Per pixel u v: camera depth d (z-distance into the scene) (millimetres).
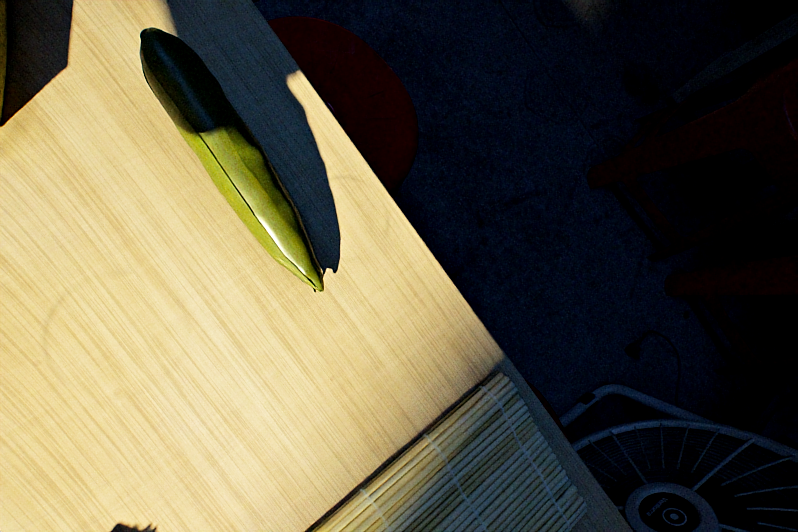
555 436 346
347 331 307
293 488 281
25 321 252
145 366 266
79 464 249
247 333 287
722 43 1675
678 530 768
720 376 1421
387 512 287
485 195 1251
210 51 308
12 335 249
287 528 277
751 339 1489
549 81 1389
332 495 288
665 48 1581
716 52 1659
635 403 1301
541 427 343
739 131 1037
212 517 265
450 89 1269
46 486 244
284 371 290
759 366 1306
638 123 1483
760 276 1195
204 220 289
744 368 1342
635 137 1310
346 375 302
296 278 302
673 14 1619
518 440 325
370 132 661
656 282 1399
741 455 940
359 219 323
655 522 791
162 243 279
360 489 289
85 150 274
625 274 1364
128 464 256
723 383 1420
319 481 287
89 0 289
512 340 1205
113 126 281
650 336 1357
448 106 1258
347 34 672
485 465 314
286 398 288
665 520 789
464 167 1243
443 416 320
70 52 281
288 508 278
